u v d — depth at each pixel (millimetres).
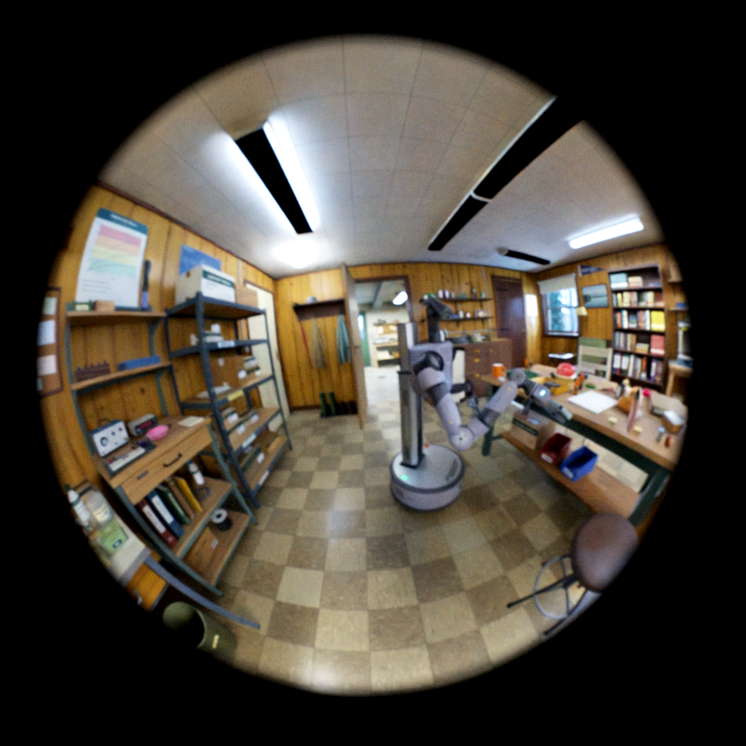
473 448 1486
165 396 773
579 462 606
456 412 645
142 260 503
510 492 862
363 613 338
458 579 434
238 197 802
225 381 1215
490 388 1262
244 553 598
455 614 249
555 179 439
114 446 257
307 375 2979
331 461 1629
